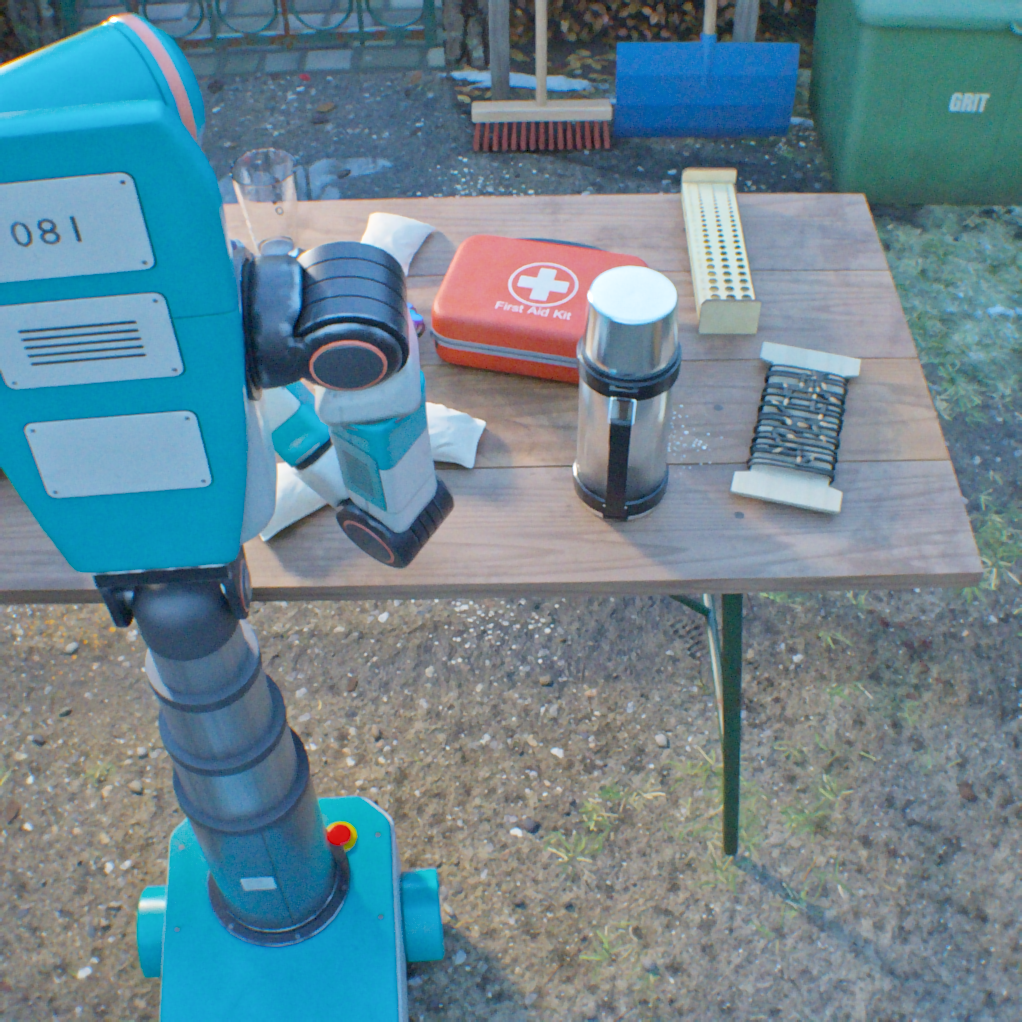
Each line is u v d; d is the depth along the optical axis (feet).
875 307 5.734
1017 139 9.776
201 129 3.424
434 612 7.791
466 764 7.125
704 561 4.830
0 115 2.819
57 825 6.896
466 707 7.361
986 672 7.435
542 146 10.761
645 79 10.419
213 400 3.492
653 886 6.640
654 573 4.798
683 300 5.774
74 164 2.861
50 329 3.237
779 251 5.992
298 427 4.501
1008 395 8.898
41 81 3.146
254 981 5.603
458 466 5.155
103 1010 6.228
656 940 6.449
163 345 3.319
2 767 7.129
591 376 4.464
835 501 4.933
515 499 5.040
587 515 4.982
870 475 5.090
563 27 11.628
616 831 6.848
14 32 11.815
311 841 5.387
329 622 7.755
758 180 10.529
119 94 3.211
